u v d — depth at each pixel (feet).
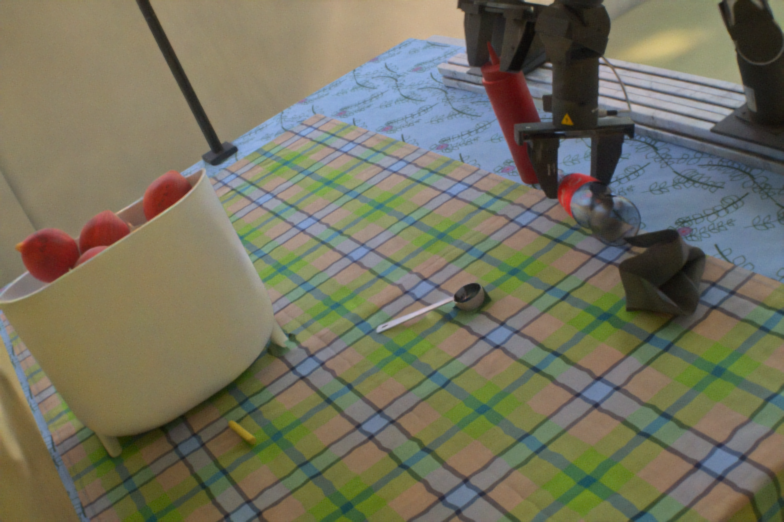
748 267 3.407
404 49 6.799
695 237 3.688
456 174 4.881
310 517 3.201
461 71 5.658
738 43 3.616
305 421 3.661
